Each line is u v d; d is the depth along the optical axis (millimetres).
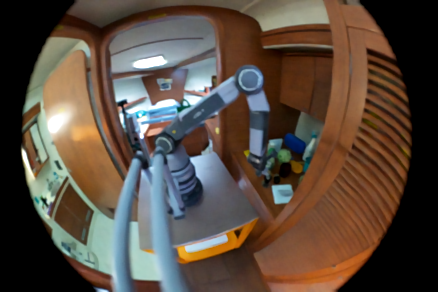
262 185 671
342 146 177
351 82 124
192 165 549
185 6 436
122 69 1699
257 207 652
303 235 268
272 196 601
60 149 429
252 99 320
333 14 71
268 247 497
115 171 725
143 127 2462
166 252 53
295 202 342
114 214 947
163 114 2672
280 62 757
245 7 456
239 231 1100
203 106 347
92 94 501
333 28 100
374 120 85
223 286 498
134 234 930
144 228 395
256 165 420
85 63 339
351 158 153
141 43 910
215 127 1749
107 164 679
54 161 457
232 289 456
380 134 72
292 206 356
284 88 807
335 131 195
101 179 710
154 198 103
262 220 590
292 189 617
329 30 216
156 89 3394
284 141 1053
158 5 366
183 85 3582
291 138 960
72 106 399
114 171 722
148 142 2461
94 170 654
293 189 615
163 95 3547
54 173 439
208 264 749
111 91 581
